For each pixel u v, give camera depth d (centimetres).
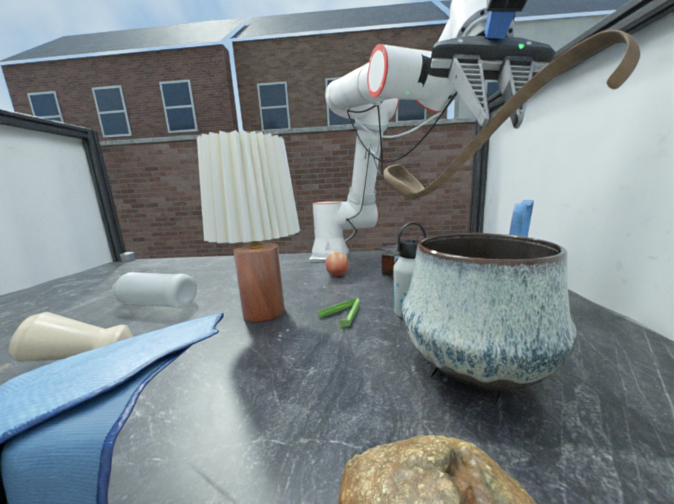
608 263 55.0
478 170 103.7
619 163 52.0
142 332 55.0
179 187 386.7
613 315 52.6
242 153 46.7
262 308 56.3
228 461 27.4
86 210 109.5
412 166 362.3
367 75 50.0
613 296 54.4
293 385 37.8
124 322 59.9
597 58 56.0
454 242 44.0
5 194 83.5
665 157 44.5
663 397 32.5
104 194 112.8
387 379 38.1
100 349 24.4
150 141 370.3
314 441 29.2
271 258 55.7
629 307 51.5
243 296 56.3
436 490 16.0
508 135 89.7
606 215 55.2
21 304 73.6
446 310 30.9
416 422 30.9
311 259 102.3
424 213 376.3
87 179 110.6
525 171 81.1
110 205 116.2
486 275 28.1
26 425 15.9
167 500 24.1
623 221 51.7
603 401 32.5
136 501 24.1
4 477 14.9
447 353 30.7
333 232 101.8
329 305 63.7
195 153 374.0
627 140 50.3
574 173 63.2
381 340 48.0
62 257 99.6
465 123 346.1
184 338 25.0
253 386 38.0
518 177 84.7
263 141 47.7
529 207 62.7
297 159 368.4
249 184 47.1
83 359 22.9
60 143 100.3
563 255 28.5
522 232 64.2
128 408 17.7
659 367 37.7
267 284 55.8
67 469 14.8
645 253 48.3
